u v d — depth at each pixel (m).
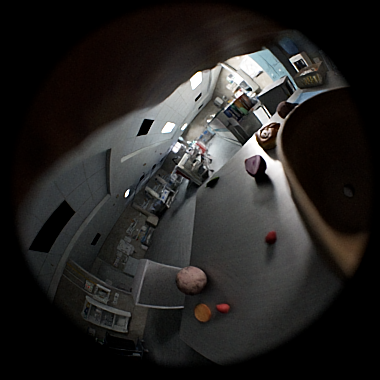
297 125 0.059
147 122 1.884
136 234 3.796
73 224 0.591
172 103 2.110
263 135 0.213
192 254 0.251
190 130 7.034
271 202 0.147
